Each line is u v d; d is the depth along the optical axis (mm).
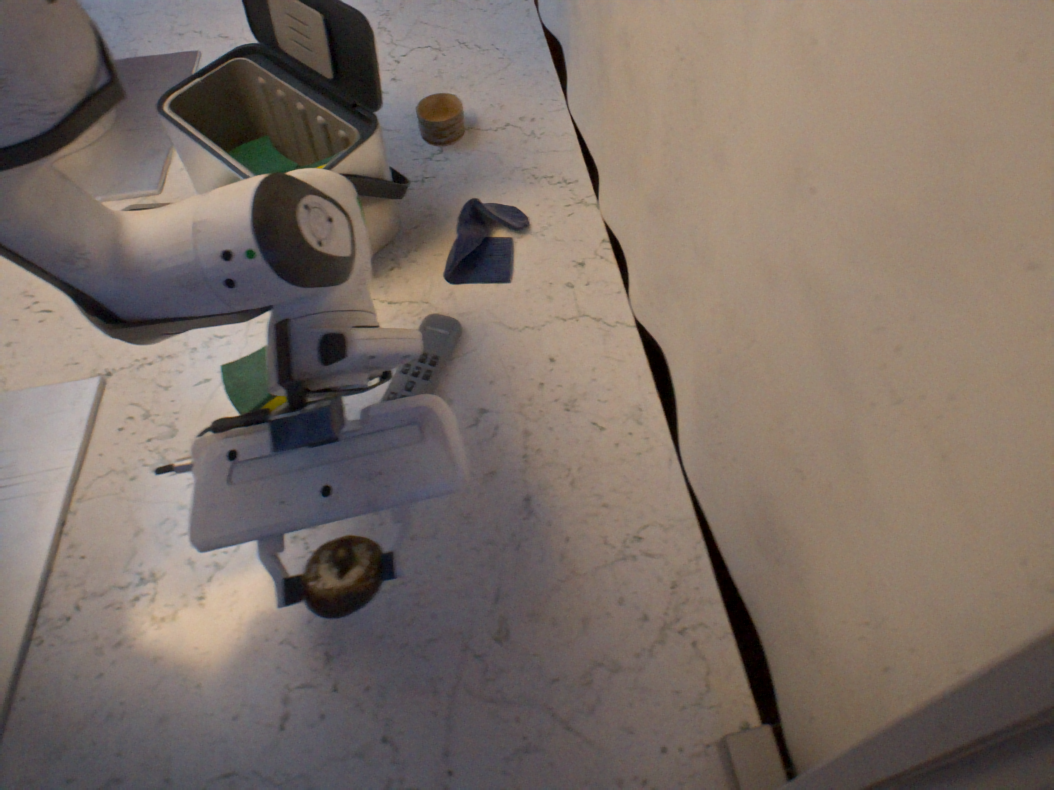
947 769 248
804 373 420
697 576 621
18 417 713
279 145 952
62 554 632
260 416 561
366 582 516
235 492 526
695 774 526
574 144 1022
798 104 368
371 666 573
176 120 801
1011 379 263
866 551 391
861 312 352
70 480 670
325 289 558
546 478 681
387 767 528
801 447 445
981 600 291
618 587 614
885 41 295
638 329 1264
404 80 1129
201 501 521
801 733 506
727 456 569
